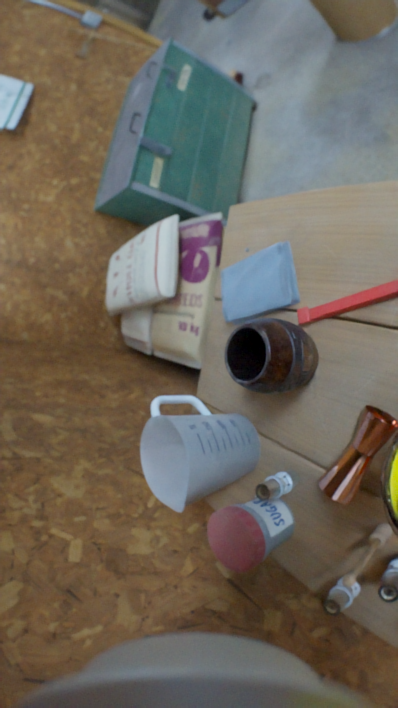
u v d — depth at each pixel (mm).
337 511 289
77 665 161
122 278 1358
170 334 1286
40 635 181
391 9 608
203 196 1392
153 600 265
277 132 1350
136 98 1252
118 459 584
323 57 1050
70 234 1534
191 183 1339
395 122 819
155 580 297
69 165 1420
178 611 254
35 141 1265
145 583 289
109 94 1411
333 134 1071
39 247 1447
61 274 1559
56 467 498
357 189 295
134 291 1252
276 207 401
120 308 1449
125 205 1423
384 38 748
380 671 153
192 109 1228
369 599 226
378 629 202
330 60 1019
